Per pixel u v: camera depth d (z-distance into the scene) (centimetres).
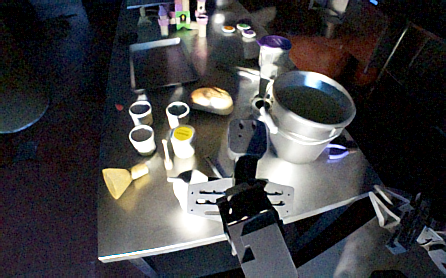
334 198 61.3
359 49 257.1
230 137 29.5
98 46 272.7
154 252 51.8
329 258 64.6
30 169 155.7
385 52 243.8
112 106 79.4
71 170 158.5
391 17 208.0
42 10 361.0
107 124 73.9
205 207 32.8
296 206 59.5
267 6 388.1
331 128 51.7
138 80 89.1
